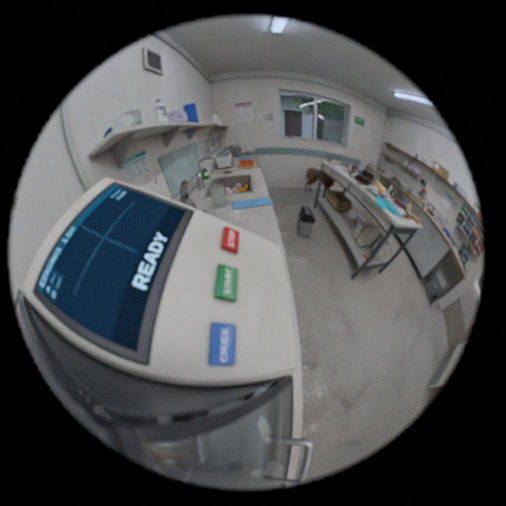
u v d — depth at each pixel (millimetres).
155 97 321
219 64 585
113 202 107
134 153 384
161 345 77
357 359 733
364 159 1932
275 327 144
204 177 1186
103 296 65
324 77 674
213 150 1668
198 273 134
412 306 798
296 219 2058
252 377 96
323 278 1366
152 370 60
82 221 71
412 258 1166
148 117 366
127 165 365
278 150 2175
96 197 92
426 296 743
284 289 190
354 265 1403
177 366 73
